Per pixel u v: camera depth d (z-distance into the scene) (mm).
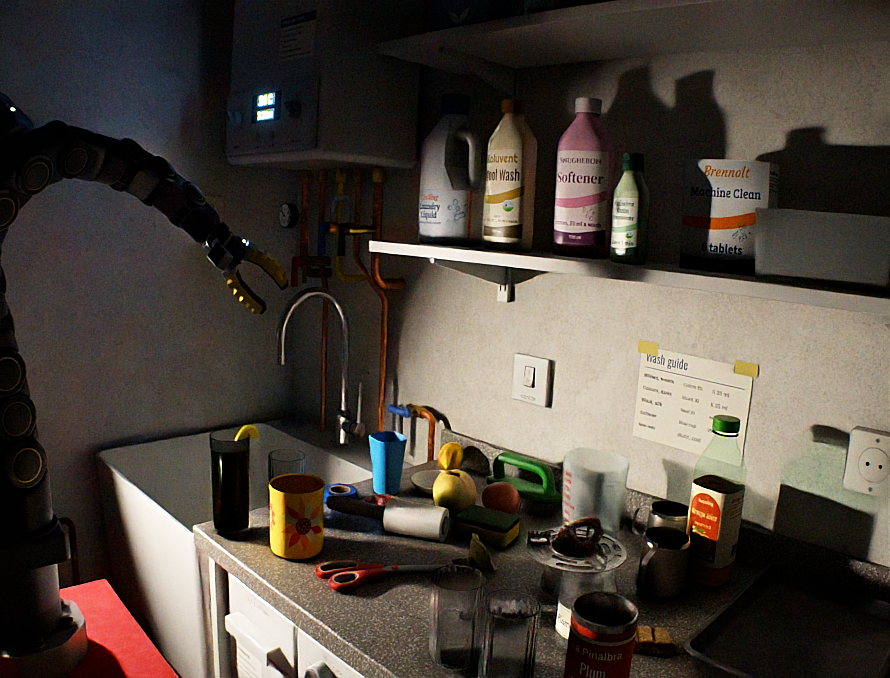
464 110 1300
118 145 875
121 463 1600
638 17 948
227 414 1845
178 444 1710
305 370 1942
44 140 771
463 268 1321
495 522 1157
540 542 1010
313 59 1370
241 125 1552
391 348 1686
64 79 1424
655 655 841
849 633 874
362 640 855
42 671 849
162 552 1303
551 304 1357
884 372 937
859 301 744
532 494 1276
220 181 1747
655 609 954
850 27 856
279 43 1453
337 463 1666
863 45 923
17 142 755
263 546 1087
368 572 1009
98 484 1596
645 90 1184
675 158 1155
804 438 1027
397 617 914
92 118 1484
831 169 973
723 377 1118
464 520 1168
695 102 1121
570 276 1322
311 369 1921
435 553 1109
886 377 935
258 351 1895
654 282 932
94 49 1462
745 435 1097
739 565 1088
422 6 1504
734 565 1088
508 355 1439
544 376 1364
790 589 1001
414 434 1648
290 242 1928
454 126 1297
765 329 1065
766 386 1068
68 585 1558
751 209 961
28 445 847
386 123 1472
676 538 1032
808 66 983
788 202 1025
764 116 1040
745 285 842
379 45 1286
